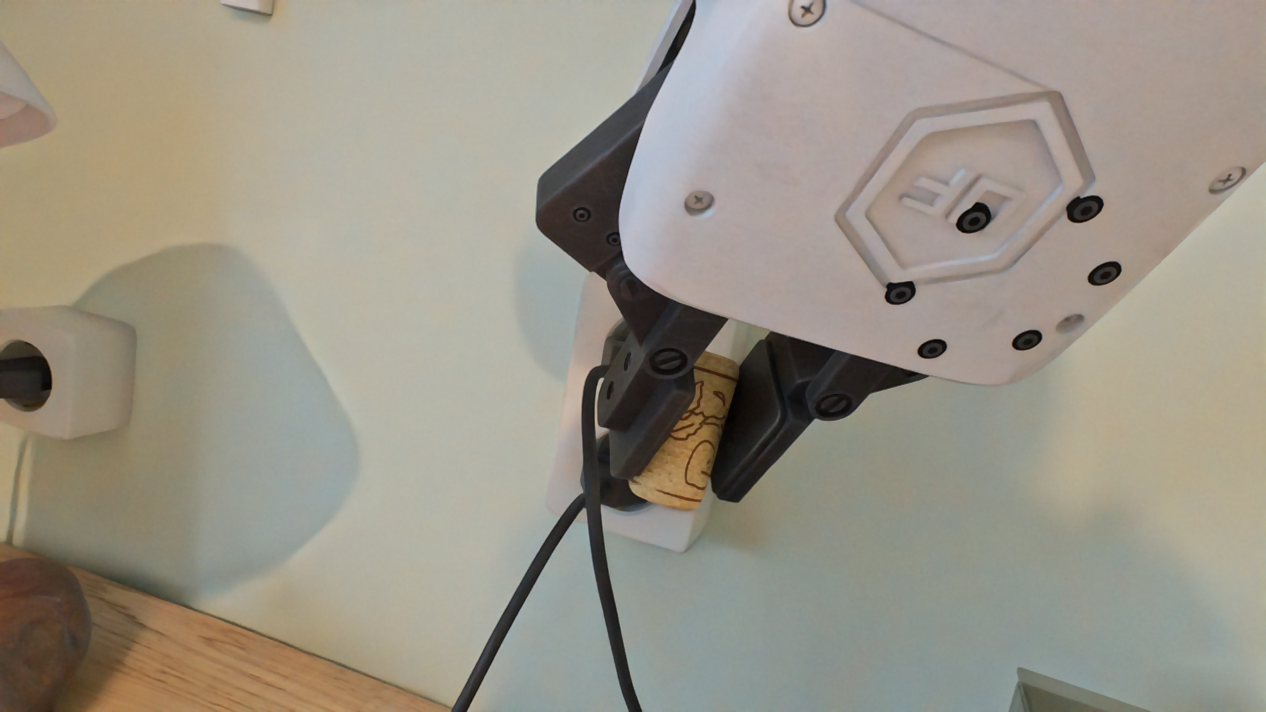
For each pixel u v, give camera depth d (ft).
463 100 1.387
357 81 1.445
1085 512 1.176
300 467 1.600
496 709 1.533
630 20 1.281
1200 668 1.161
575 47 1.314
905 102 0.427
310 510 1.606
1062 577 1.197
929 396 1.218
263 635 1.684
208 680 1.453
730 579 1.355
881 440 1.248
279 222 1.536
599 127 0.549
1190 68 0.423
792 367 0.692
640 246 0.496
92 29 1.603
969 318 0.541
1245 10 0.406
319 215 1.507
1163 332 1.117
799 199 0.468
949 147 0.450
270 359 1.586
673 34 0.516
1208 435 1.118
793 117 0.433
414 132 1.424
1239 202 1.074
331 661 1.639
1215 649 1.152
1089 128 0.442
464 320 1.445
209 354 1.630
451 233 1.429
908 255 0.503
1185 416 1.123
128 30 1.579
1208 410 1.114
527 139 1.361
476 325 1.439
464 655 1.540
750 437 0.717
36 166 1.694
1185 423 1.124
